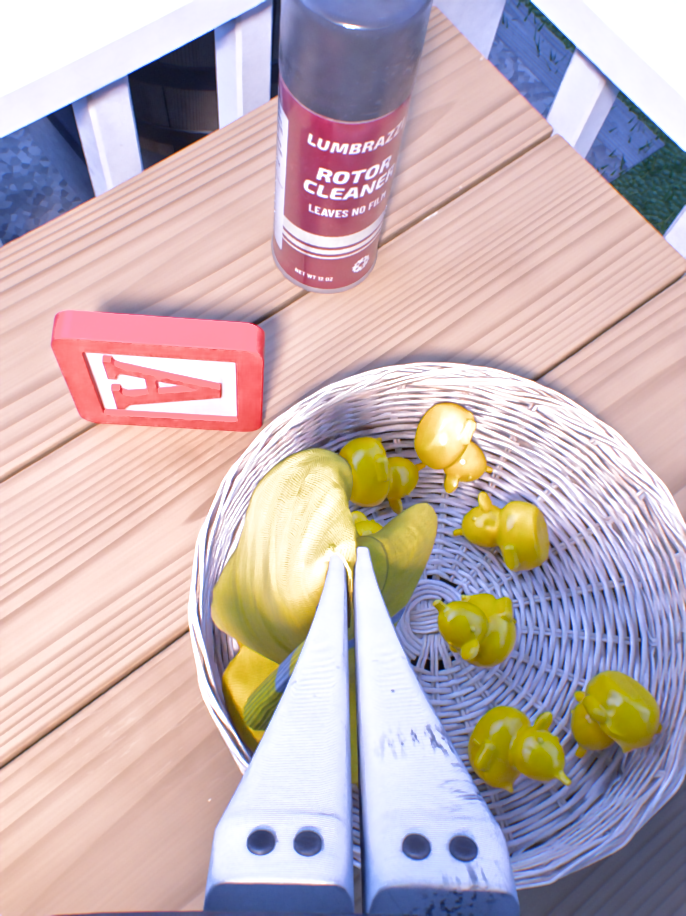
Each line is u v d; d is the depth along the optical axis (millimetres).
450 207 611
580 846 434
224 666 487
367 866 156
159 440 539
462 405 528
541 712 489
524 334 582
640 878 476
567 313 589
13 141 1623
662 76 602
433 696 489
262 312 574
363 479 492
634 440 561
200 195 600
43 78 569
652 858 480
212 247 587
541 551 491
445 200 615
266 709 249
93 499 523
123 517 521
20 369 548
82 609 501
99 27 576
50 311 563
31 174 1603
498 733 451
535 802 476
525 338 581
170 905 456
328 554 238
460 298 588
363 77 420
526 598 512
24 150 1618
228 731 437
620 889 474
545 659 499
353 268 564
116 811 468
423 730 176
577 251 606
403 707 182
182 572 512
